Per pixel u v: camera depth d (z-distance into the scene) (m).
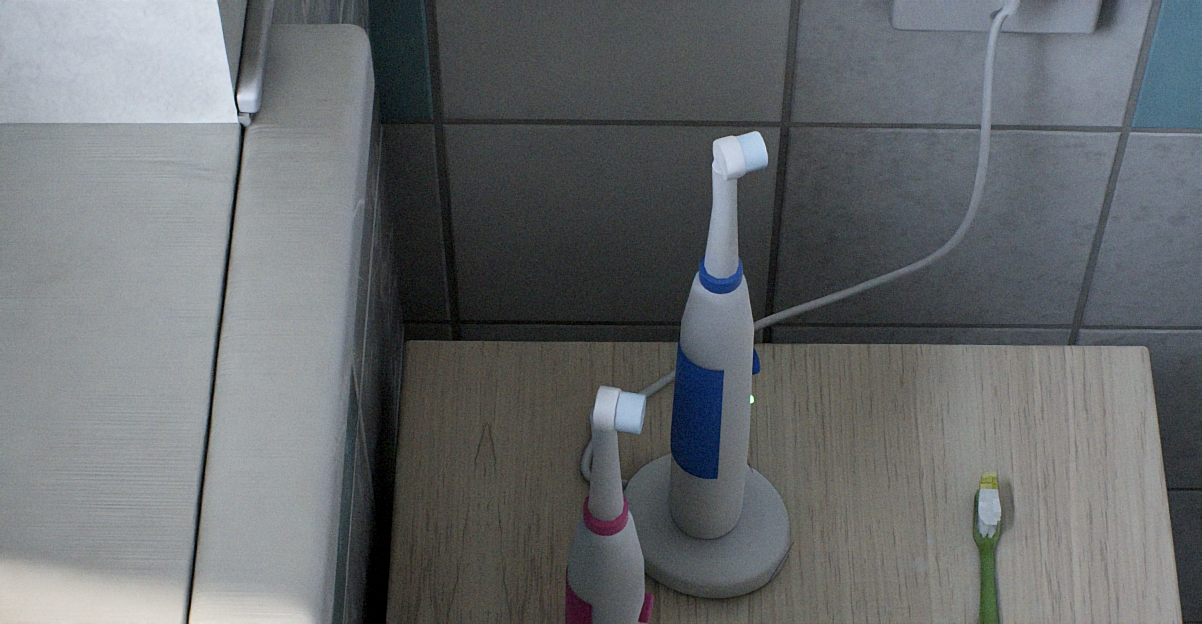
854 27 1.046
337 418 0.665
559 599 1.037
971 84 1.075
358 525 1.017
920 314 1.213
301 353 0.670
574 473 1.072
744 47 1.058
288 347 0.671
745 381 0.950
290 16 0.792
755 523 1.039
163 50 0.691
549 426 1.085
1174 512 1.363
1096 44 1.052
